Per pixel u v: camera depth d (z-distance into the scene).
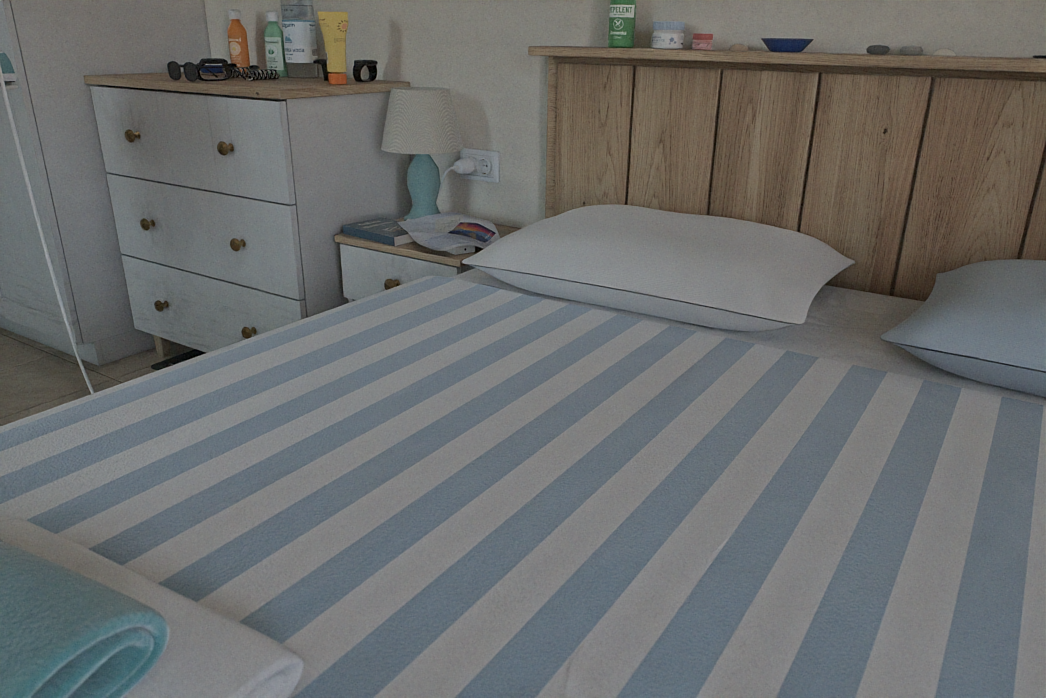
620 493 0.853
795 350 1.284
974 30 1.423
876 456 0.937
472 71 2.026
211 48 2.533
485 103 2.035
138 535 0.769
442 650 0.632
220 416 1.007
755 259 1.334
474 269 1.697
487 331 1.309
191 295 2.242
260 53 2.421
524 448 0.942
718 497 0.848
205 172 2.036
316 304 2.038
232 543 0.759
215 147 1.983
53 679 0.473
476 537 0.774
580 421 1.010
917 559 0.752
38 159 2.177
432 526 0.790
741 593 0.703
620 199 1.848
